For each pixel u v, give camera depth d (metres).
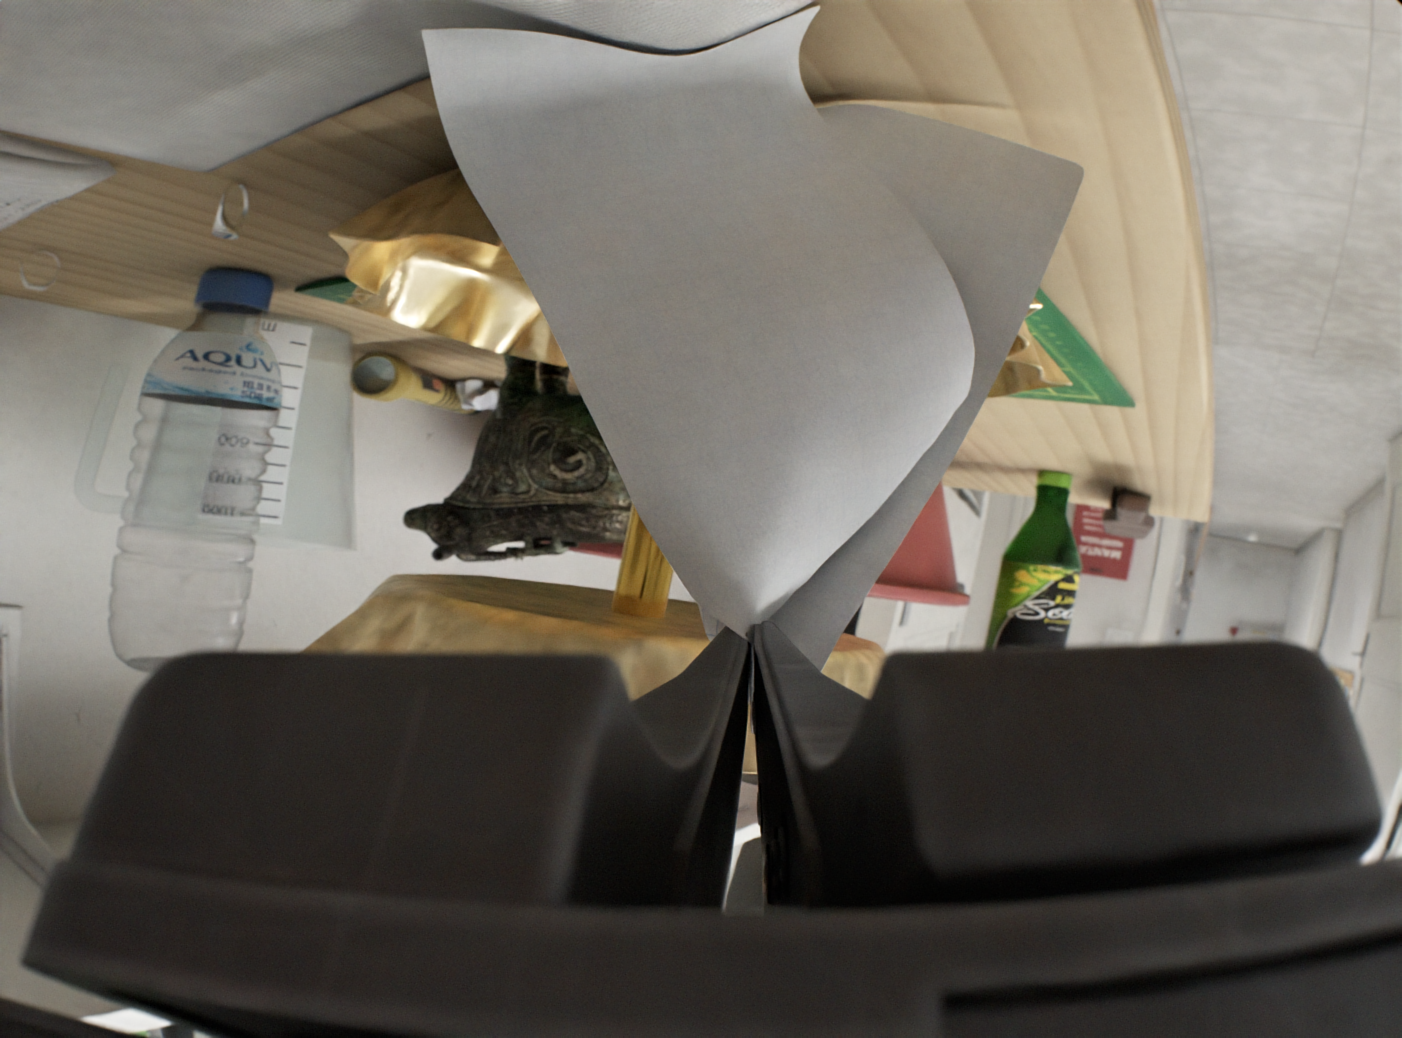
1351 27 0.681
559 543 0.499
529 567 0.892
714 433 0.134
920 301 0.138
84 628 0.569
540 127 0.148
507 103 0.143
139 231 0.324
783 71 0.145
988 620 2.691
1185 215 0.167
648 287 0.136
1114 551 2.493
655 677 0.214
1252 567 7.464
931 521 0.628
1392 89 0.769
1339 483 3.782
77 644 0.567
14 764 0.543
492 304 0.347
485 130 0.146
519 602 0.252
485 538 0.519
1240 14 0.788
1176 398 0.337
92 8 0.133
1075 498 0.784
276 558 0.676
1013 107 0.143
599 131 0.150
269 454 0.487
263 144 0.217
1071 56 0.117
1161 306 0.233
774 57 0.141
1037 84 0.131
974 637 2.716
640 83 0.143
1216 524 6.868
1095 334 0.282
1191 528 3.699
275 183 0.260
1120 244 0.197
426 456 0.765
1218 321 2.141
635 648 0.216
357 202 0.276
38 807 0.560
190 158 0.228
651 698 0.098
